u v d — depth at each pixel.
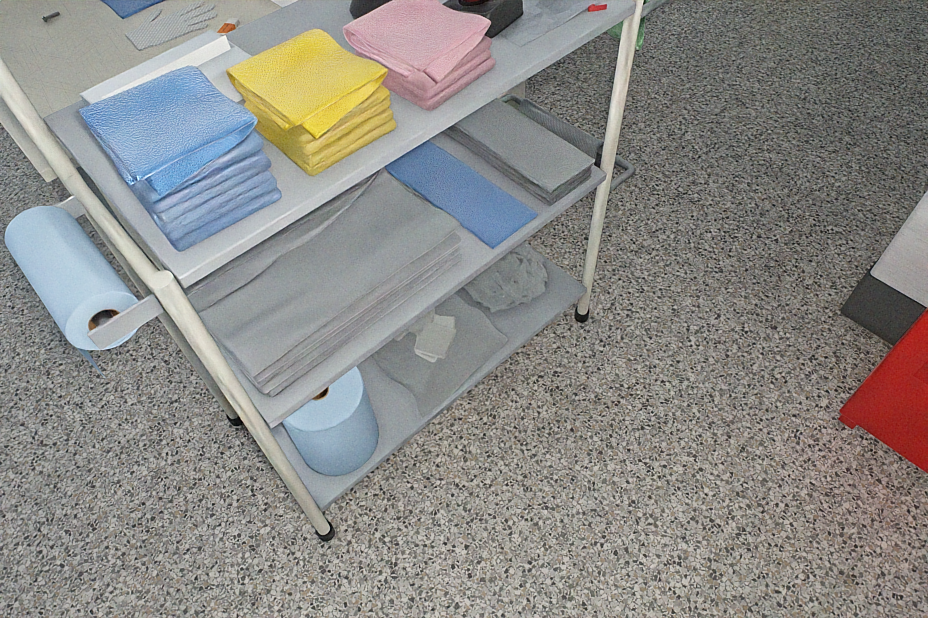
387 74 0.959
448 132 1.490
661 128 2.346
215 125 0.762
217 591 1.461
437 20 0.971
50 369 1.831
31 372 1.828
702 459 1.600
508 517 1.534
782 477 1.566
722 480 1.567
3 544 1.542
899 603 1.392
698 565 1.454
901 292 1.667
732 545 1.477
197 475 1.626
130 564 1.503
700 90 2.468
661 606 1.407
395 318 1.201
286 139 0.862
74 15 1.501
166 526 1.553
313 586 1.459
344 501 1.572
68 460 1.664
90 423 1.725
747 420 1.657
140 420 1.724
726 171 2.201
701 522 1.510
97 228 1.121
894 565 1.438
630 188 2.170
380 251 1.167
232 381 0.960
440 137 1.501
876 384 1.479
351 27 0.948
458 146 1.480
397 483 1.594
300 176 0.879
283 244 1.186
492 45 1.047
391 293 1.181
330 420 1.283
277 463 1.178
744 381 1.724
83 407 1.755
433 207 1.232
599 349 1.801
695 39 2.670
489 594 1.435
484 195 1.375
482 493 1.571
